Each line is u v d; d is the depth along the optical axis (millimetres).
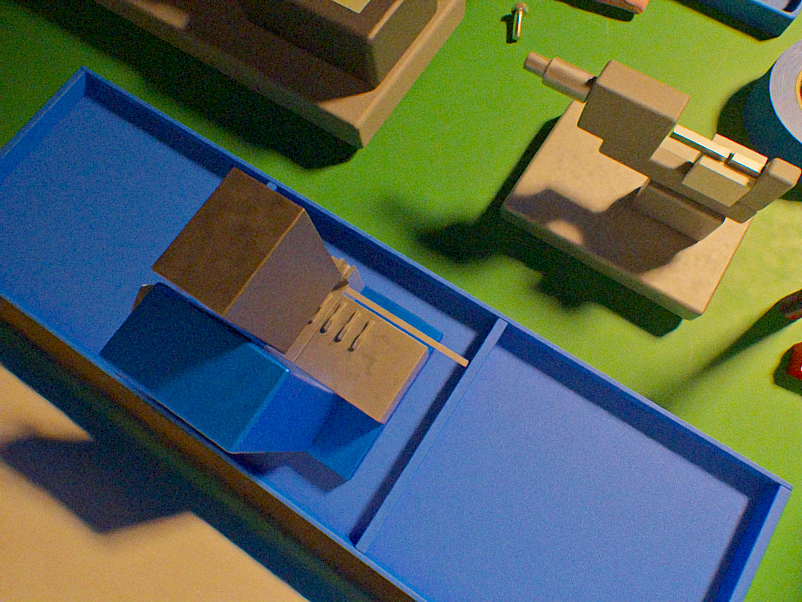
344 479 281
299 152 453
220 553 273
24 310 302
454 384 293
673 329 398
